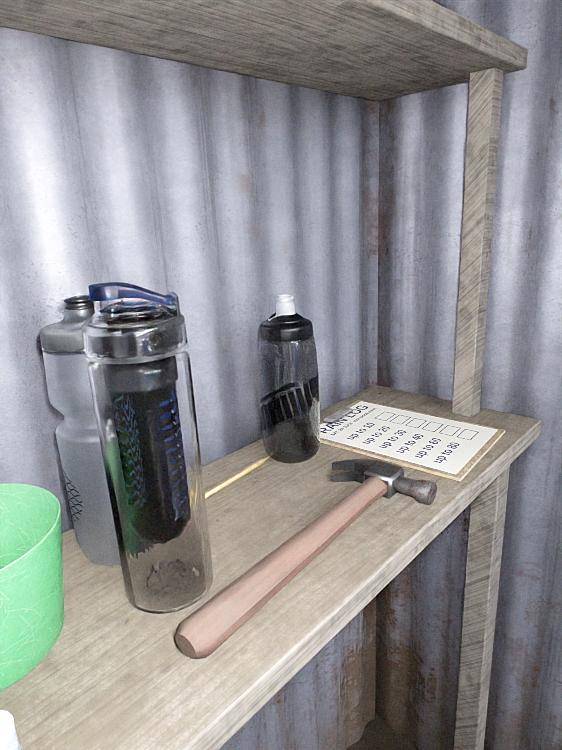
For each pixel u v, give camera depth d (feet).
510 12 2.105
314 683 3.099
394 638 3.489
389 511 1.717
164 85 1.740
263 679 1.130
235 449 2.289
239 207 2.049
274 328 1.907
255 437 2.350
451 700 3.291
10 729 0.846
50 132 1.484
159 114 1.751
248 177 2.043
